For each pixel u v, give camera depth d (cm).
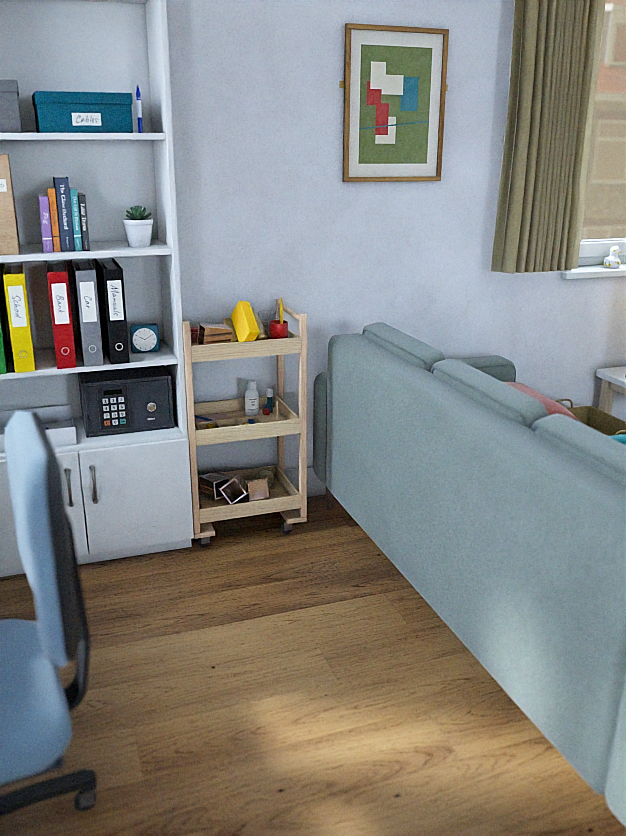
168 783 184.0
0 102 224.4
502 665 191.7
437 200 313.4
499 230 319.8
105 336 266.1
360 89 287.6
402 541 242.1
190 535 284.1
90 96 231.7
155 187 272.2
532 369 355.9
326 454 306.9
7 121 226.6
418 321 328.0
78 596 148.9
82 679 154.8
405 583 269.4
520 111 302.1
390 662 228.0
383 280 316.6
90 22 249.0
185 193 279.4
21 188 257.8
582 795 180.6
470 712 207.7
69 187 246.3
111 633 241.0
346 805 178.0
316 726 202.6
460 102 303.4
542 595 172.3
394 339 266.1
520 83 299.2
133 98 260.6
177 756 192.3
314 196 295.8
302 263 302.7
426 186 309.8
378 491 255.5
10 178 230.8
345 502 287.6
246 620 248.1
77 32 248.7
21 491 147.9
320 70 281.5
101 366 256.9
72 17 246.8
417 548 231.9
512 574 183.3
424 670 224.5
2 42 242.5
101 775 186.1
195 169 277.9
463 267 327.1
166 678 220.7
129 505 272.3
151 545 287.2
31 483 123.9
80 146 259.8
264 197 289.5
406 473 234.2
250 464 322.9
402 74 291.1
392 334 271.2
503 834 170.3
